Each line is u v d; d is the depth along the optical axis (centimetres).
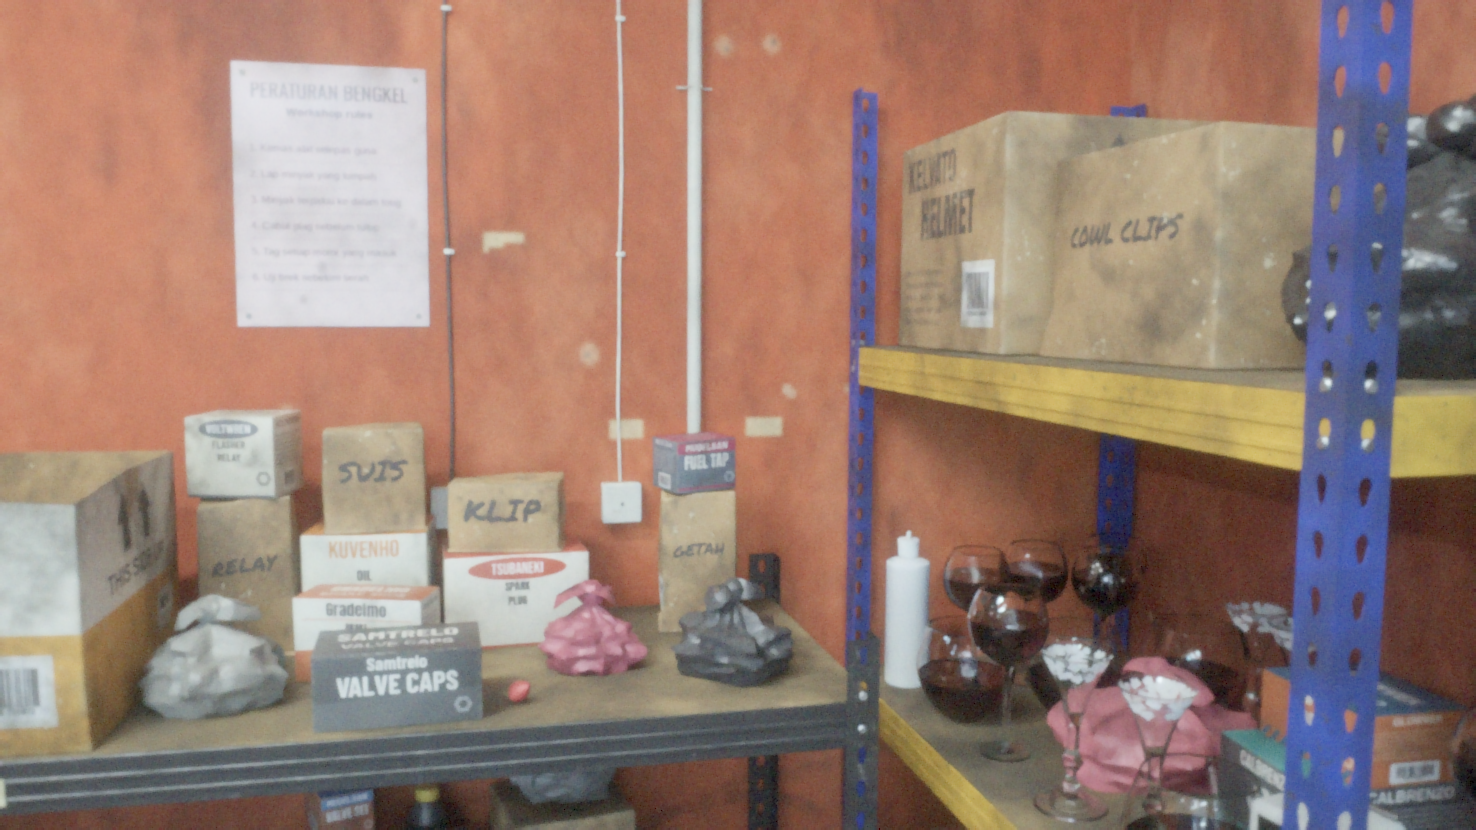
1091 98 177.1
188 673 116.1
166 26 146.6
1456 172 87.8
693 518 151.4
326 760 113.5
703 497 151.5
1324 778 74.7
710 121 163.9
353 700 115.4
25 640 107.0
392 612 129.0
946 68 171.3
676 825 171.9
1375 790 104.5
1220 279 100.2
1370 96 71.0
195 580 153.3
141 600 124.2
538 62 157.7
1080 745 129.3
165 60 146.9
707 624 134.1
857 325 165.9
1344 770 106.0
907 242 160.9
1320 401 74.8
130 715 119.1
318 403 155.0
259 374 152.9
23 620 106.8
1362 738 75.1
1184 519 166.8
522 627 145.0
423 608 129.8
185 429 137.3
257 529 138.1
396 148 154.2
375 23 152.4
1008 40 173.2
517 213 158.8
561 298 161.2
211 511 136.4
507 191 158.3
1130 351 111.3
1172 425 91.1
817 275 169.5
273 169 150.8
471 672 118.3
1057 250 125.6
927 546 177.3
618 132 161.0
